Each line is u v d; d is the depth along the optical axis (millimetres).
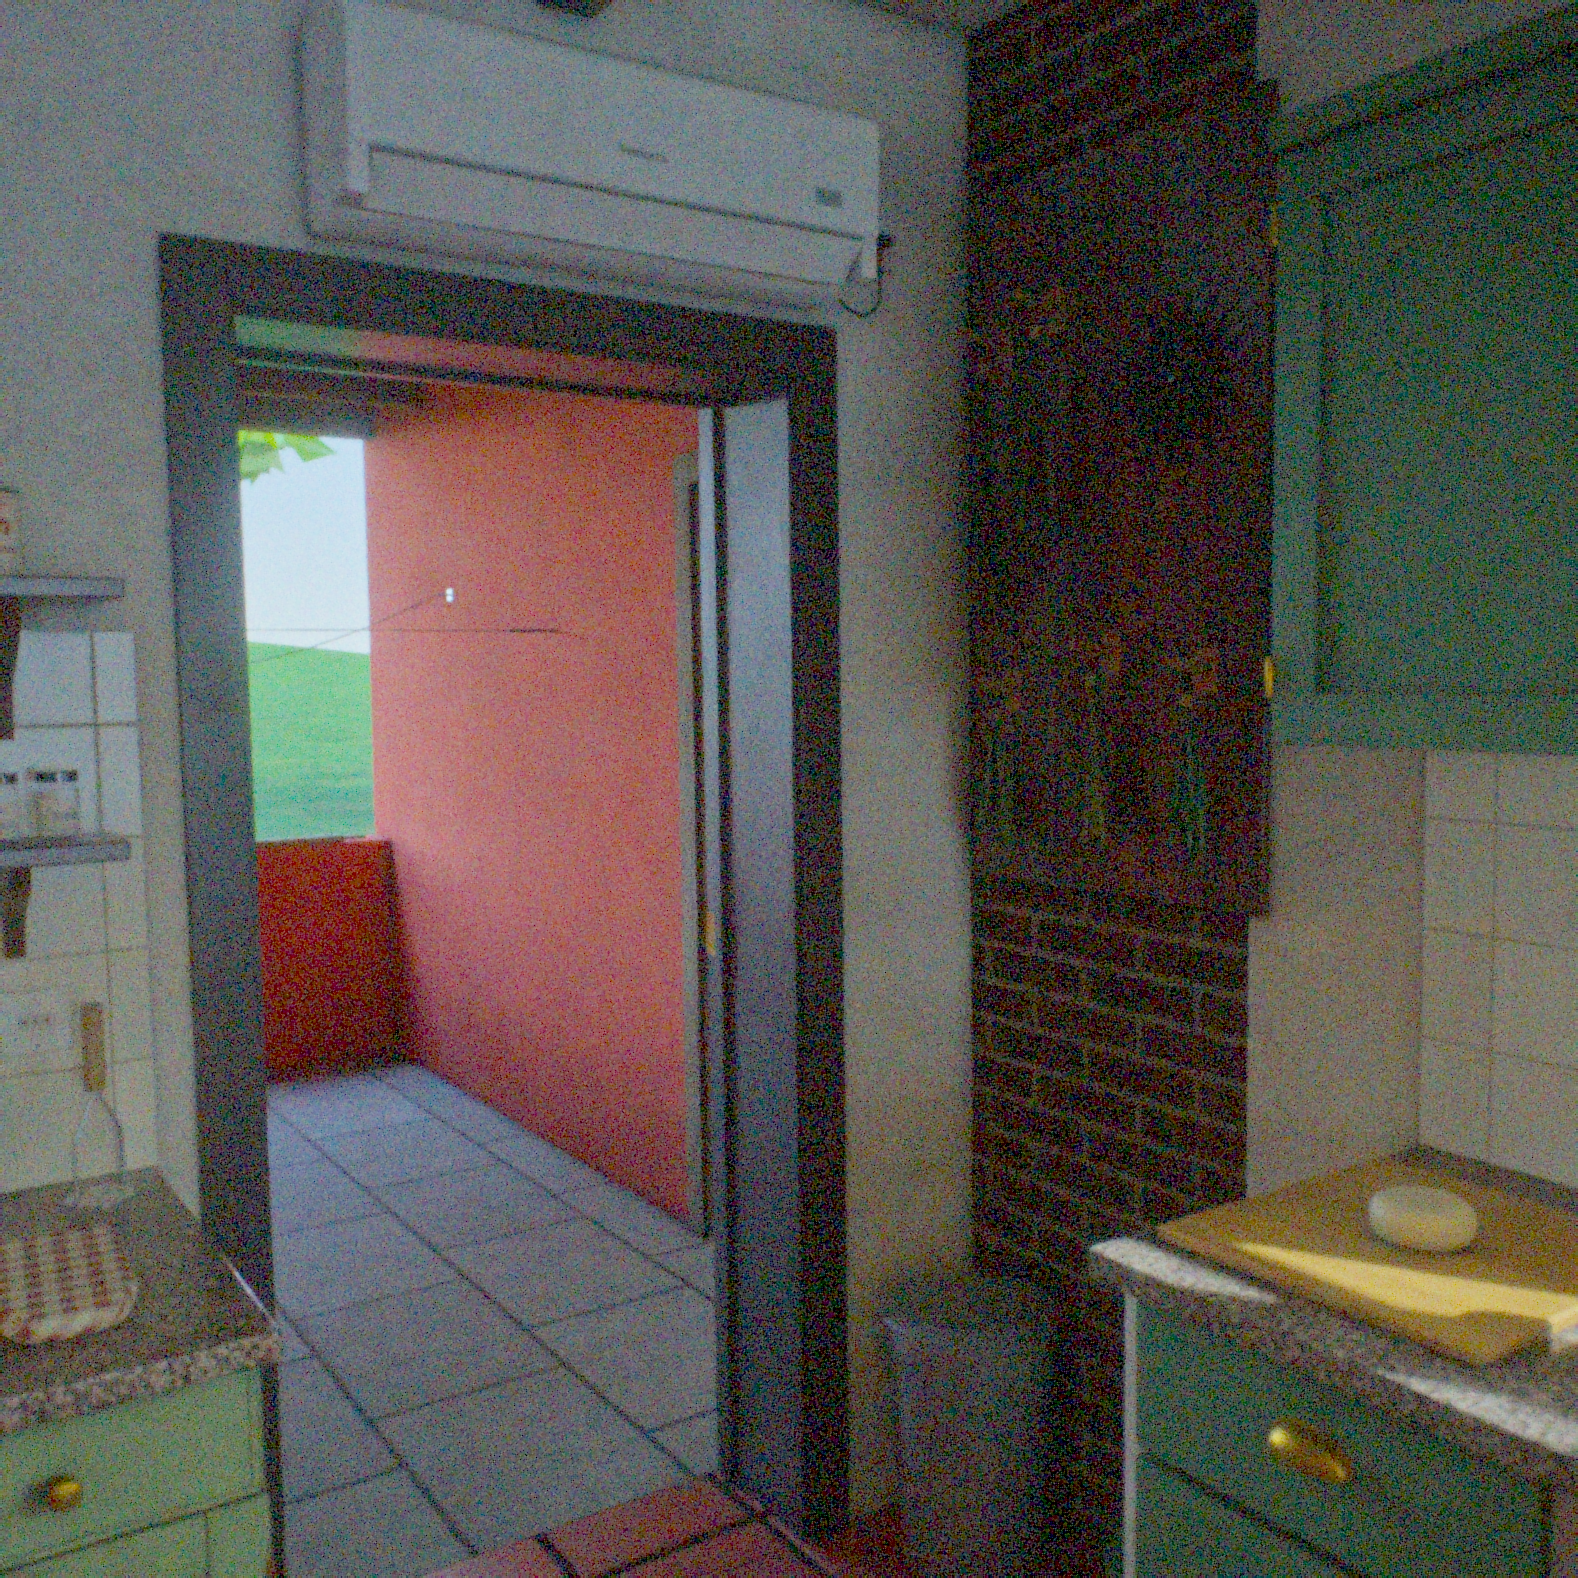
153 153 1971
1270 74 2174
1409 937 2060
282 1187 4614
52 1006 1942
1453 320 1613
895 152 2637
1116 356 2427
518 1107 5221
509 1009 5241
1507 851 1926
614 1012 4558
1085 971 2586
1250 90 2182
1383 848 2087
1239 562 2244
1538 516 1546
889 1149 2754
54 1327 1488
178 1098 2055
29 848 1792
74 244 1926
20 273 1893
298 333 2149
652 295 2388
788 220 2295
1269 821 2241
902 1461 2575
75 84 1916
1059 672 2574
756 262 2317
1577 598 1517
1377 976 2105
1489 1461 1346
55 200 1911
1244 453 2226
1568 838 1858
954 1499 2502
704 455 2777
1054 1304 2604
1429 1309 1486
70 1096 1969
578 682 4644
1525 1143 1926
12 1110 1931
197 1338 1498
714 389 2612
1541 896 1891
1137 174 2370
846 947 2673
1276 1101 2263
